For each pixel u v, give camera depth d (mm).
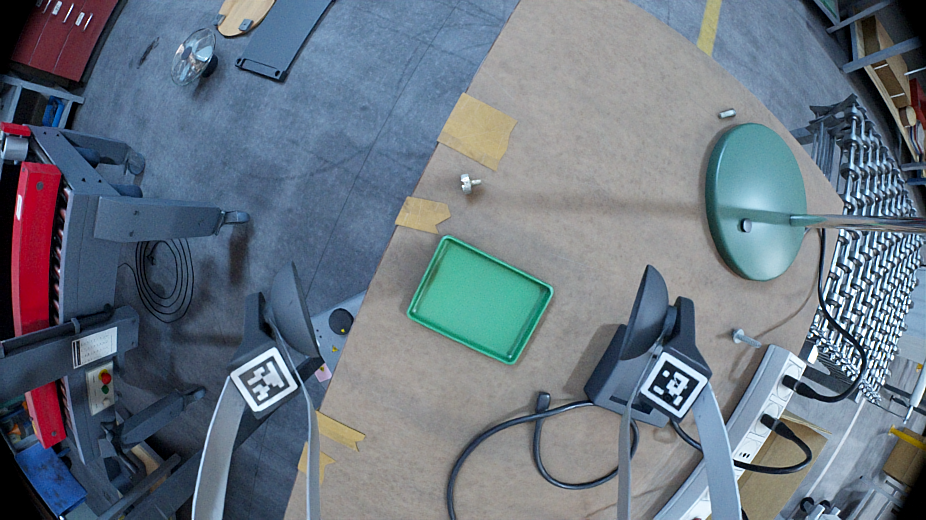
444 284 277
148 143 991
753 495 638
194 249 1031
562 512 301
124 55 942
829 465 1158
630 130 267
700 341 284
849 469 1182
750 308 281
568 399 288
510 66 263
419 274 279
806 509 1084
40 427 310
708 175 265
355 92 986
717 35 949
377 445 293
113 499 1221
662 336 111
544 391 287
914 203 984
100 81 950
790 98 964
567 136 268
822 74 940
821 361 481
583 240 276
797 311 282
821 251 274
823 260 270
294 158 1004
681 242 276
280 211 1019
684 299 113
